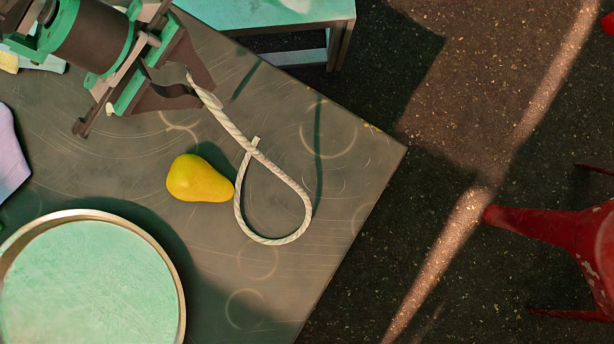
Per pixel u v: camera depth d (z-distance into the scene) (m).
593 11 1.532
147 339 0.755
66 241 0.758
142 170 0.766
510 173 1.514
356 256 1.502
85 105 0.768
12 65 0.756
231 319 0.760
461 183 1.512
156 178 0.766
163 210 0.764
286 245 0.764
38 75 0.769
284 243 0.755
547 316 1.423
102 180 0.765
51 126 0.767
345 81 1.519
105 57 0.406
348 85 1.518
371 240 1.504
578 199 1.513
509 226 1.372
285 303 0.762
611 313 1.092
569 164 1.517
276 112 0.771
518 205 1.511
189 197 0.715
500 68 1.524
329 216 0.766
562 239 1.162
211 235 0.764
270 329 0.760
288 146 0.769
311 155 0.769
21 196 0.763
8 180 0.753
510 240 1.508
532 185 1.514
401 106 1.518
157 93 0.466
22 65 0.751
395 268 1.502
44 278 0.756
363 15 1.525
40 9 0.384
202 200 0.732
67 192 0.764
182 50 0.449
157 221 0.764
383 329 1.496
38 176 0.764
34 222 0.730
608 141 1.520
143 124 0.768
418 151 1.514
